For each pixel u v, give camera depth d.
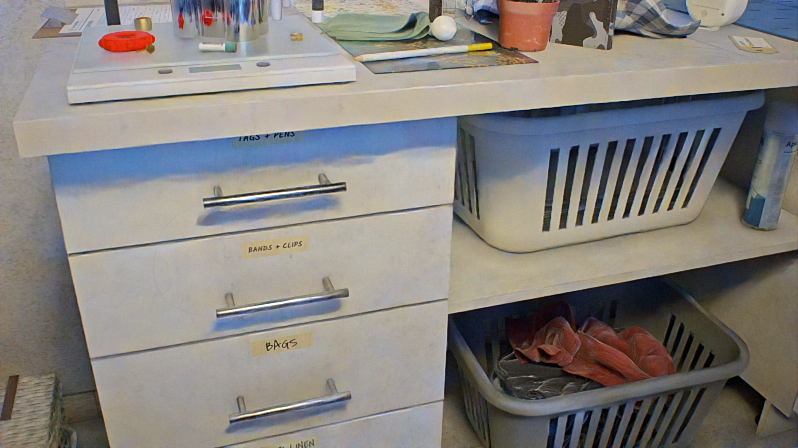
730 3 1.096
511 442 1.387
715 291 1.672
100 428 1.594
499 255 1.259
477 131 1.167
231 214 0.885
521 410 1.293
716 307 1.675
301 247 0.935
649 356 1.467
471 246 1.287
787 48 1.030
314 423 1.066
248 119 0.758
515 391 1.466
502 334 1.912
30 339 1.502
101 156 0.805
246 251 0.912
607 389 1.329
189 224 0.873
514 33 0.958
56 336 1.518
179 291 0.906
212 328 0.943
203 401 0.986
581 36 1.002
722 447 1.566
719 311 1.667
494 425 1.404
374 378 1.067
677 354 1.644
